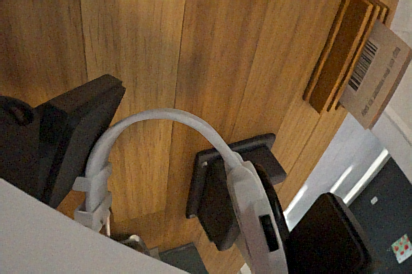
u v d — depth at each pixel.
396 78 0.189
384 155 4.173
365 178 4.588
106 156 0.096
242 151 0.273
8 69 0.134
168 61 0.178
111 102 0.078
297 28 0.200
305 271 0.083
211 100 0.219
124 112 0.193
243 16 0.175
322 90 0.242
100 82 0.077
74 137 0.058
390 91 0.208
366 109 0.224
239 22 0.177
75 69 0.155
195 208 0.320
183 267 0.388
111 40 0.152
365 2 0.176
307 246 0.090
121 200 0.266
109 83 0.080
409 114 1.589
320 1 0.189
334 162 3.220
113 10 0.140
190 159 0.263
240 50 0.195
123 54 0.161
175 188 0.288
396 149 1.489
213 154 0.258
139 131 0.211
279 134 0.295
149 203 0.289
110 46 0.154
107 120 0.086
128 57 0.164
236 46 0.191
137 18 0.149
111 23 0.145
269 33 0.194
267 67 0.217
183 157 0.256
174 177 0.273
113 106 0.084
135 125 0.205
